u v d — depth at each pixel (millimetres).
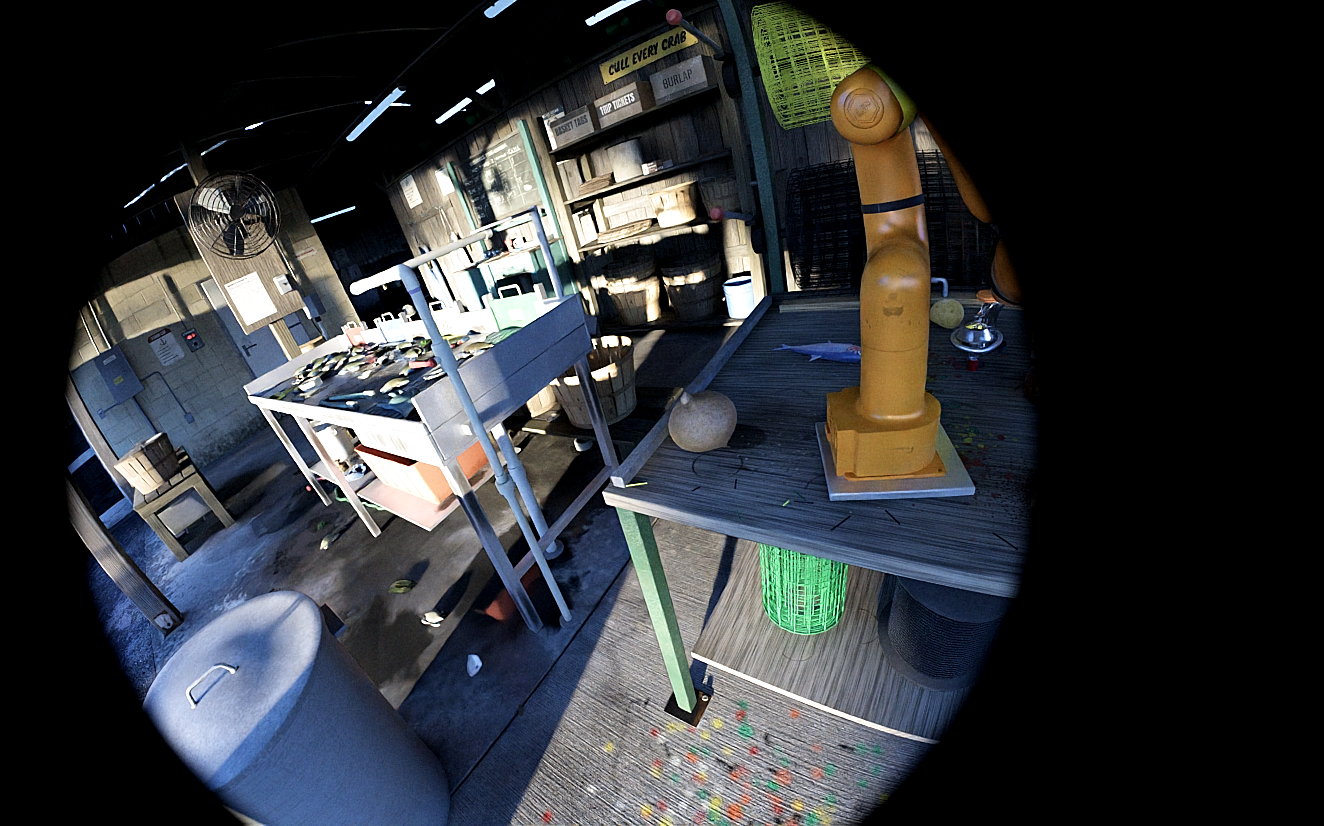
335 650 870
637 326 3606
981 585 395
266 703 704
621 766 1045
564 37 5372
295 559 2450
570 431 2081
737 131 2294
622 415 2004
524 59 5841
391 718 983
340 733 777
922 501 501
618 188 3513
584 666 1332
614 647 1356
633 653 1316
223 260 2403
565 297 1456
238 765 595
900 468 523
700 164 3008
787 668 917
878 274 445
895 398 499
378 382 1726
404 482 1978
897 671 810
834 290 1169
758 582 1135
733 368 969
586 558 1728
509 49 3332
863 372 526
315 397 1912
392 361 1988
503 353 1217
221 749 631
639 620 1410
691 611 1373
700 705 1111
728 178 2580
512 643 1494
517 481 1622
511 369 1245
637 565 846
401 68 5047
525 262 3919
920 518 482
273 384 2563
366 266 10273
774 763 928
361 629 1781
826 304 1061
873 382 512
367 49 4590
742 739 1002
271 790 634
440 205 4888
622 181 2967
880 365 492
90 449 4207
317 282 5936
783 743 958
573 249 3490
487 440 1134
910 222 479
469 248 1378
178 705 744
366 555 2252
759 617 1048
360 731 833
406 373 1627
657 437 797
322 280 5984
